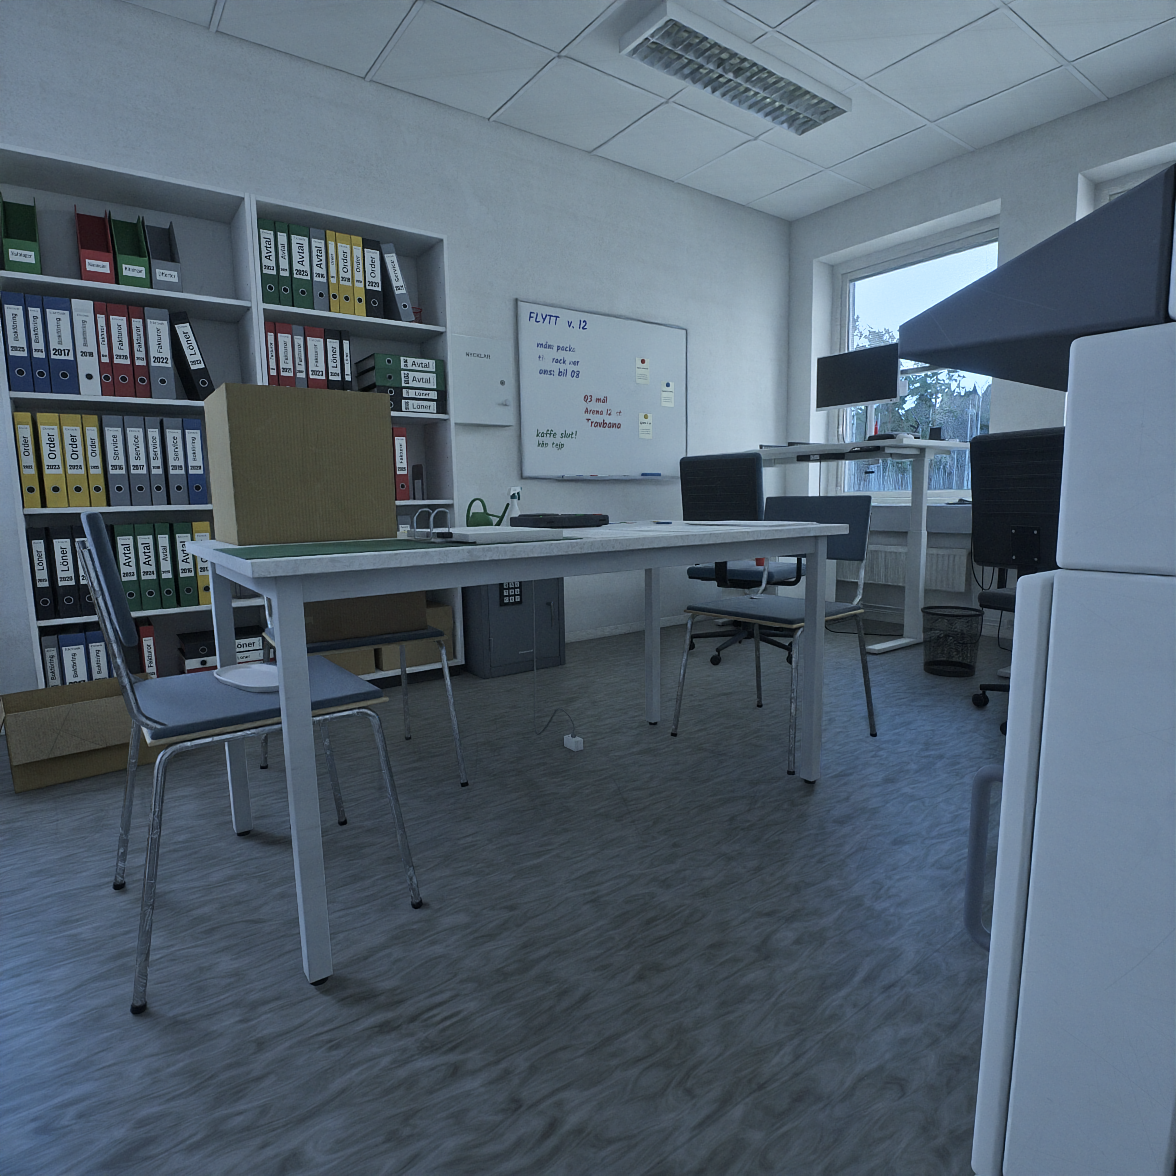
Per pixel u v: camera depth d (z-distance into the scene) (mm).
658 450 4269
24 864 1602
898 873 1506
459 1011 1122
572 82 3117
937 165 3950
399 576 1207
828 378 4166
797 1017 1094
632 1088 967
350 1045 1053
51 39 2418
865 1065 996
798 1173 836
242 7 2576
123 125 2570
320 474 1499
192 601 2605
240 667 1521
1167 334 320
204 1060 1025
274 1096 961
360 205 3106
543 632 3392
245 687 1354
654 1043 1048
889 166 3969
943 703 2718
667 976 1197
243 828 1729
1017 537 2258
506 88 3153
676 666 3406
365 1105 945
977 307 387
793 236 4771
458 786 2020
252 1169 852
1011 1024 412
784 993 1148
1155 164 3311
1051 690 375
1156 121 3135
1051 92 3220
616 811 1839
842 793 1920
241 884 1511
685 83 3038
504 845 1668
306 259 2715
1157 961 346
